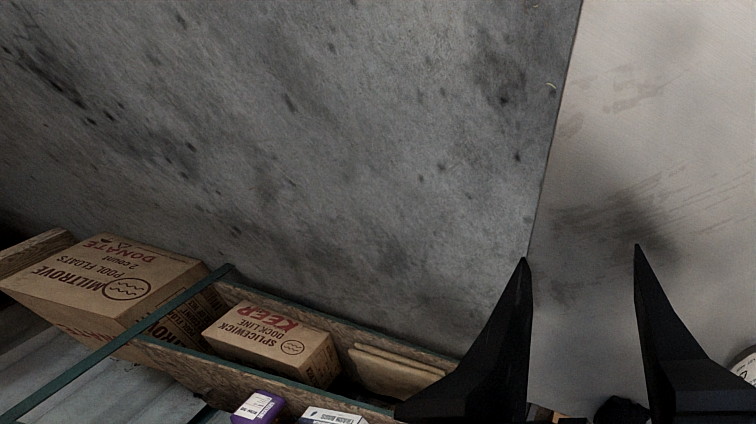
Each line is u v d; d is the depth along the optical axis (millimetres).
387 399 2044
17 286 1129
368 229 1117
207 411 1498
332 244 1195
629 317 265
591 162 181
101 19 778
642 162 177
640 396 349
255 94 849
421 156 900
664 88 152
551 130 801
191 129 949
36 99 957
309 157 955
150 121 951
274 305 1368
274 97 847
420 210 1029
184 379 1298
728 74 145
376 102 817
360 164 946
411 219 1059
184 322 1376
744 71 143
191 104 895
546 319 283
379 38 720
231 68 812
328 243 1194
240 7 718
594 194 195
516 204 961
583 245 222
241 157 991
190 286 1363
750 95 149
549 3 636
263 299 1348
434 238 1101
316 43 745
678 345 103
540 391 375
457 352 1589
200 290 1268
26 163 1141
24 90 942
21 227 1409
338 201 1052
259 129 917
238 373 1170
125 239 1338
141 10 752
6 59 884
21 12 794
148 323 1143
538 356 325
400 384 1561
